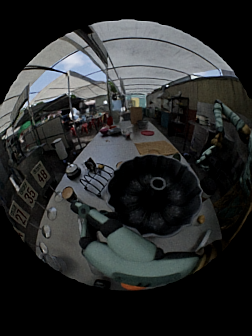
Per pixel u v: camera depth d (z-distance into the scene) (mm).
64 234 125
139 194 258
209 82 779
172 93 2985
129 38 322
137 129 895
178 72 1482
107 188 192
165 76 2130
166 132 3320
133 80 3009
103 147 583
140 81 3182
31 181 634
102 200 256
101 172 375
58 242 88
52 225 134
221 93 596
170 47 398
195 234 106
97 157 481
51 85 1051
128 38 322
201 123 1290
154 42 375
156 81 3006
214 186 133
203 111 1513
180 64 931
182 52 408
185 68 1042
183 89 2081
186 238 109
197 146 1397
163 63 1148
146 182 303
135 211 213
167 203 215
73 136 3840
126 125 1078
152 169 319
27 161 603
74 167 345
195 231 115
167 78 2335
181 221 129
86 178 343
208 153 218
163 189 178
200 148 1300
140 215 203
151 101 6536
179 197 223
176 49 393
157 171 315
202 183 159
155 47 528
